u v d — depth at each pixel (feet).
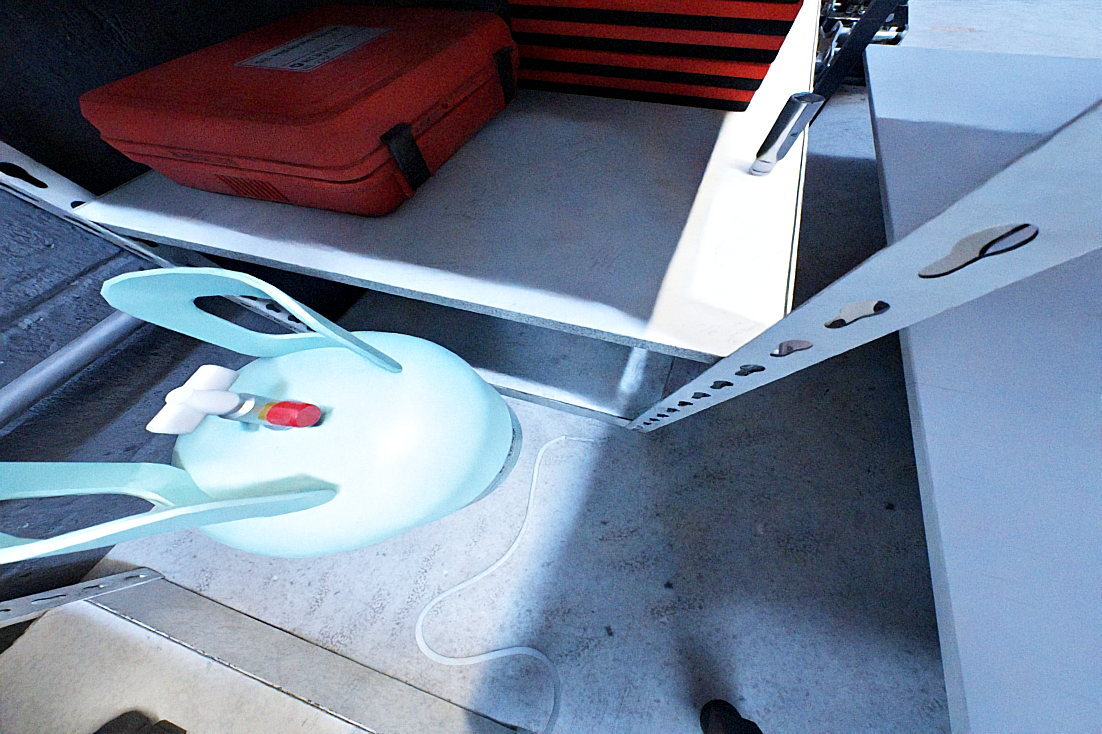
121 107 0.679
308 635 1.297
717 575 1.380
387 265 0.759
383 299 1.928
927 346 1.107
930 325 1.152
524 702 1.188
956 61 2.407
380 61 0.770
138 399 1.351
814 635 1.273
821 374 1.877
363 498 0.651
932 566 0.802
